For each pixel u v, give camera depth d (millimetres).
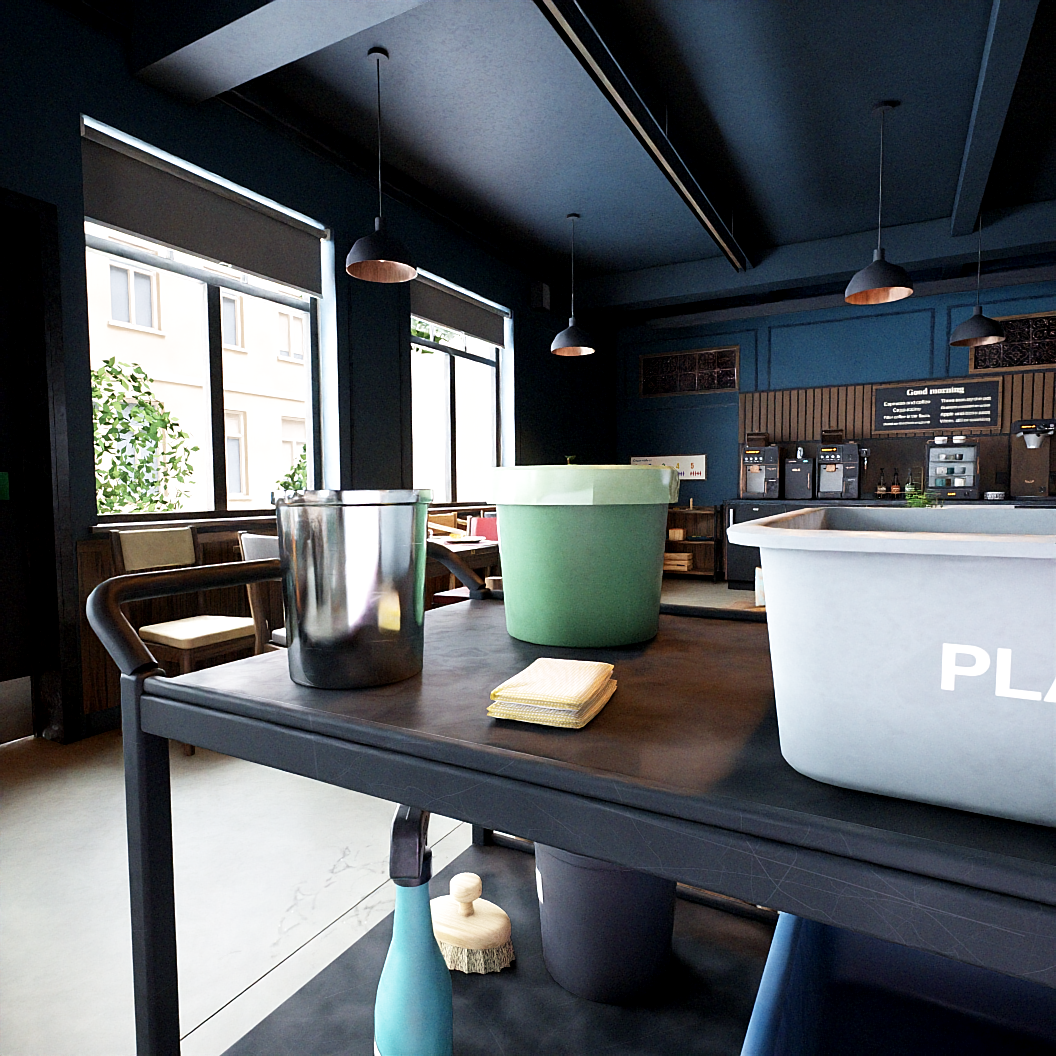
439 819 2084
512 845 924
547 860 664
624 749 388
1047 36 3117
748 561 6602
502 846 934
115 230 2911
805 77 3418
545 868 669
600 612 629
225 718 454
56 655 2706
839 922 273
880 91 3543
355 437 4130
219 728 457
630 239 5627
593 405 7316
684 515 7570
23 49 2536
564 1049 595
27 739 2779
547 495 613
